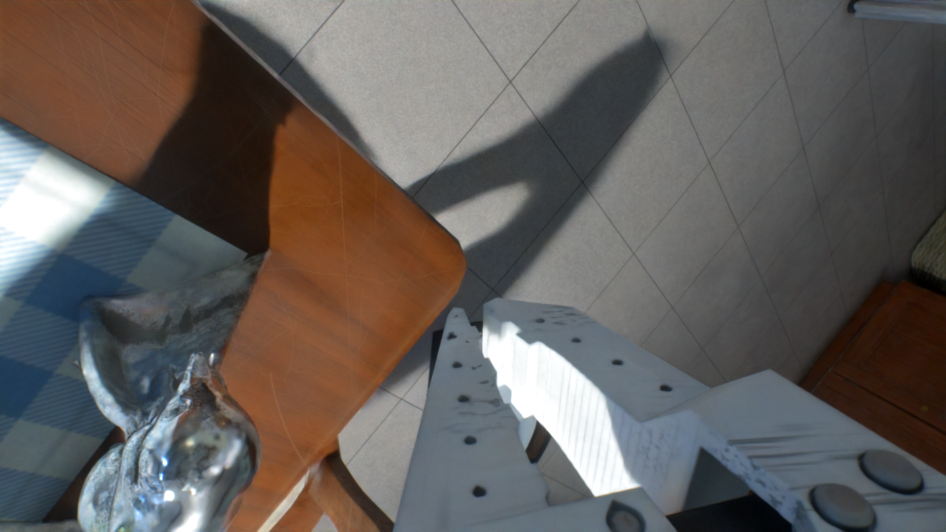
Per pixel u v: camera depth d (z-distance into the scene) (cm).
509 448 8.3
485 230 123.7
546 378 11.0
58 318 17.4
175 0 15.7
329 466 64.1
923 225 265.3
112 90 15.7
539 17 108.7
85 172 16.2
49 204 16.0
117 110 16.0
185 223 18.2
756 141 164.4
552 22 110.7
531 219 129.6
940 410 225.1
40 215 16.0
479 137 112.8
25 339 17.1
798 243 205.2
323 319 22.5
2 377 17.2
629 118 132.9
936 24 192.3
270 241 20.0
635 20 121.6
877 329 251.0
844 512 5.9
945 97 220.1
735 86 148.9
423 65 100.2
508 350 12.0
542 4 107.8
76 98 15.4
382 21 93.2
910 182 236.3
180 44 16.1
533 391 11.4
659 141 141.9
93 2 14.7
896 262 266.6
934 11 143.9
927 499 6.3
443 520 7.1
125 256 17.6
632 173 141.5
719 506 7.0
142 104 16.2
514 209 125.6
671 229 160.1
